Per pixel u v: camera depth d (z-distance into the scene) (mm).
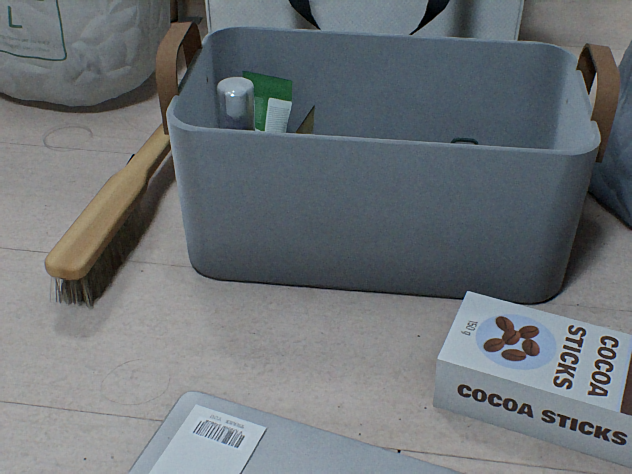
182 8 1313
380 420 692
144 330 773
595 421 649
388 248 783
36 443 671
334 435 657
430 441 676
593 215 919
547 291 796
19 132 1046
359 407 703
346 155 735
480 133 932
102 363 740
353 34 897
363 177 745
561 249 772
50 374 729
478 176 732
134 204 852
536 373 668
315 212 770
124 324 779
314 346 758
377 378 729
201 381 724
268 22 998
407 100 923
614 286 826
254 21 999
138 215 877
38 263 847
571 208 747
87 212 827
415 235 772
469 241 769
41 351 751
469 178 734
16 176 969
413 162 732
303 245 792
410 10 982
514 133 928
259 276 817
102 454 663
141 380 725
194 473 627
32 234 884
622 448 651
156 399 708
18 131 1048
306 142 732
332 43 903
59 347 755
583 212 923
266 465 634
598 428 651
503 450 669
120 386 719
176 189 951
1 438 675
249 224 785
